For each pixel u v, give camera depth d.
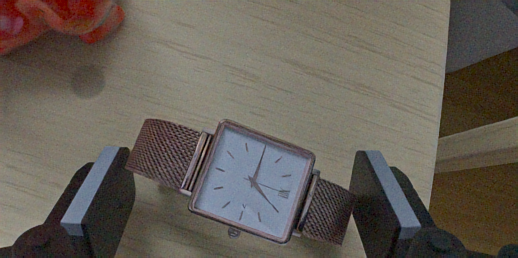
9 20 0.109
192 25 0.147
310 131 0.146
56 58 0.135
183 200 0.132
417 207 0.098
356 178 0.119
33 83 0.132
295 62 0.152
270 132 0.143
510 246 0.079
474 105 0.776
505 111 0.789
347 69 0.155
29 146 0.127
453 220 0.709
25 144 0.127
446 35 0.170
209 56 0.146
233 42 0.149
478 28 0.576
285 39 0.153
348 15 0.161
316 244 0.137
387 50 0.161
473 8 0.554
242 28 0.151
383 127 0.152
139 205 0.129
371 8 0.164
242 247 0.132
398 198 0.096
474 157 0.305
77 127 0.131
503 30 0.548
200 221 0.132
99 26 0.127
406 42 0.163
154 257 0.126
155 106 0.138
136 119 0.136
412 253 0.077
